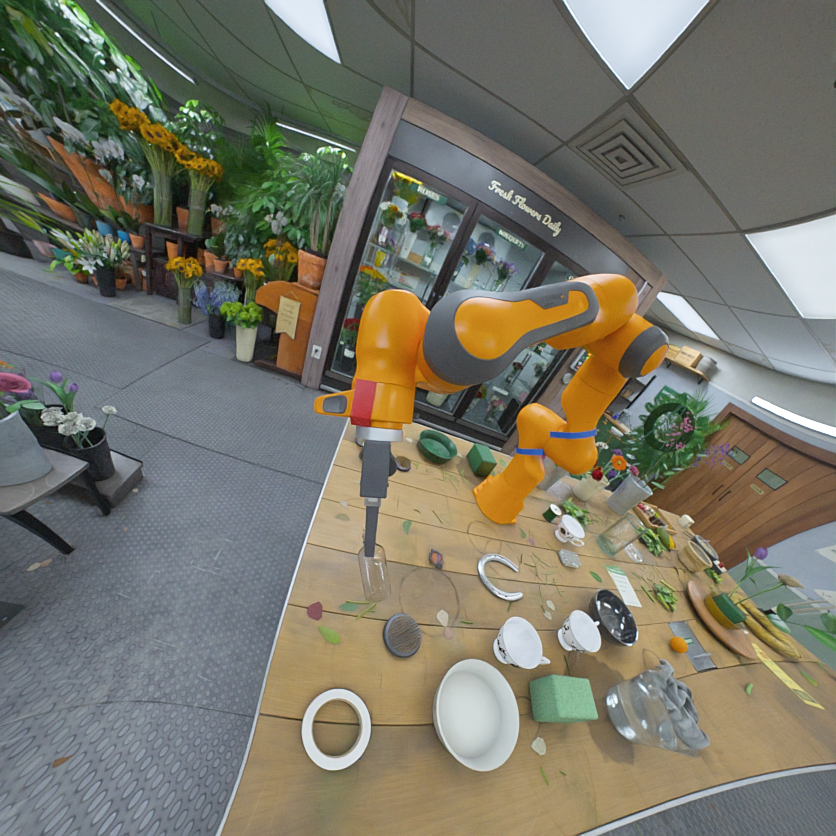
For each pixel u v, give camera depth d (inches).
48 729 21.48
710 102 32.09
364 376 12.14
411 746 12.40
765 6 26.26
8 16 69.45
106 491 36.82
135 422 54.65
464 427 117.09
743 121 32.42
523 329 10.04
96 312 77.36
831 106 29.68
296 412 86.91
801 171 34.64
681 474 132.17
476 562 26.31
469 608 21.82
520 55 37.47
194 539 43.61
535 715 15.66
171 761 22.20
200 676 28.79
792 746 21.43
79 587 28.52
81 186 97.30
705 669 26.44
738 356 112.90
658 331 15.22
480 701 15.77
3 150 78.18
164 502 45.53
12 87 97.29
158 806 20.65
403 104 53.09
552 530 36.16
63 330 63.08
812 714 26.03
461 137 58.24
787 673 30.15
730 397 113.70
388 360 12.09
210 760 23.18
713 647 28.31
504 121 57.57
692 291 89.54
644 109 36.23
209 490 52.62
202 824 20.76
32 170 80.55
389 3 39.09
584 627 22.45
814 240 41.49
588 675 19.99
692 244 63.06
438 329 9.49
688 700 19.21
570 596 27.33
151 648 28.11
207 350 92.43
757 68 28.83
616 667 21.48
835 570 70.07
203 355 88.58
